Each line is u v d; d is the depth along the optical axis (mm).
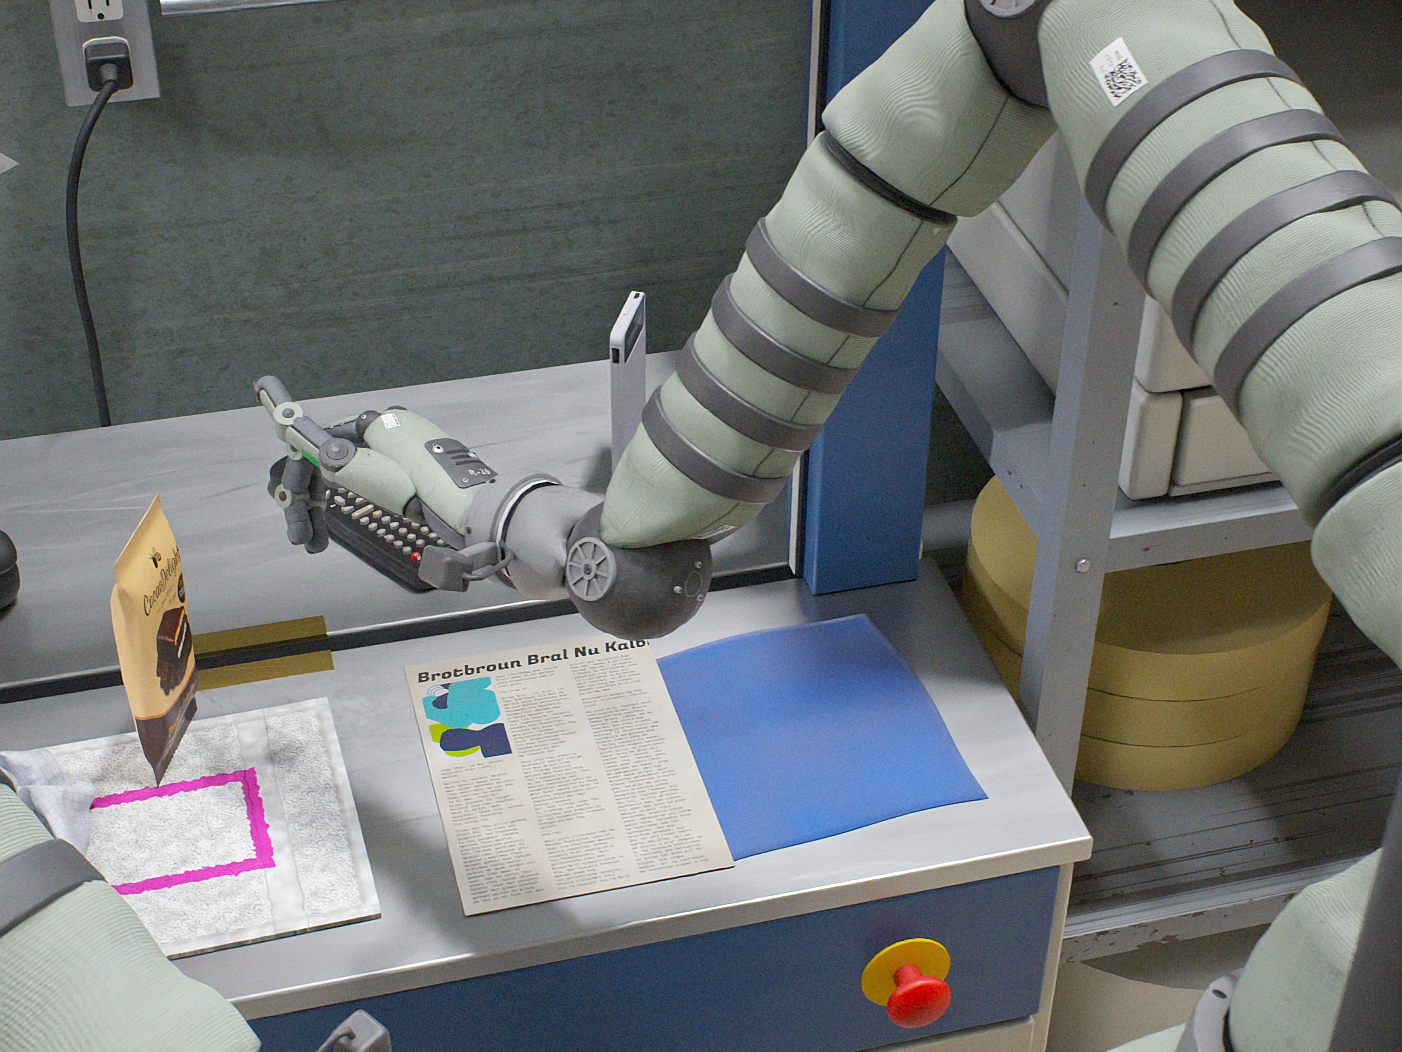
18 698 1503
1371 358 820
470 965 1321
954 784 1437
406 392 1800
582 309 1941
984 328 1659
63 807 1366
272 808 1408
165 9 1665
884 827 1407
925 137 999
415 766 1447
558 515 1173
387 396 1795
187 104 1737
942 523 2102
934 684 1518
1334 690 1915
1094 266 1322
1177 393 1438
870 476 1541
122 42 1643
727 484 1098
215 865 1367
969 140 998
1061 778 1571
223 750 1450
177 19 1695
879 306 1063
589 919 1341
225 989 1294
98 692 1502
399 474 1228
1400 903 514
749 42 1832
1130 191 900
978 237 1673
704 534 1135
